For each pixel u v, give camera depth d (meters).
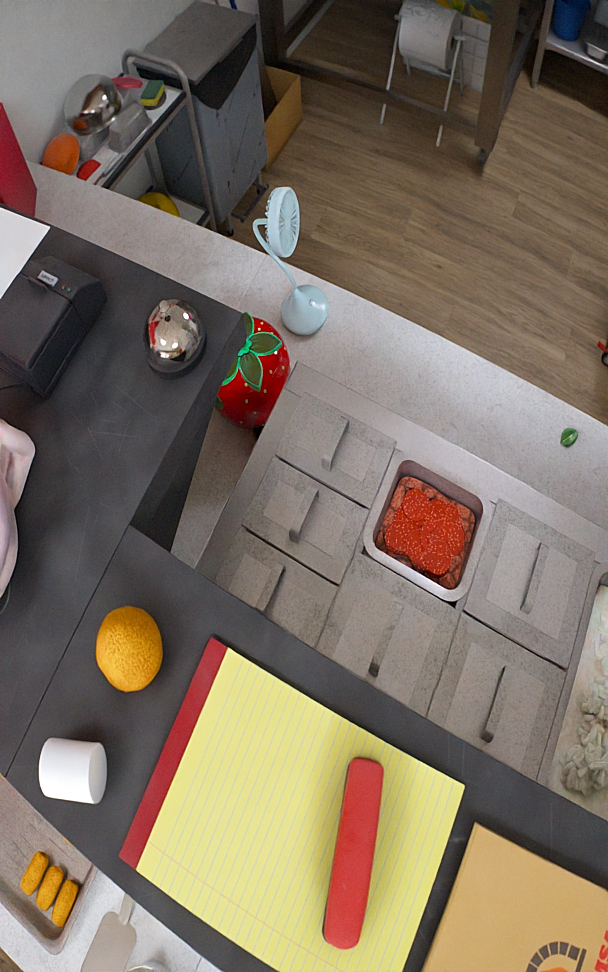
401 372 1.334
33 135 1.872
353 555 0.868
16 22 1.610
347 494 0.898
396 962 0.483
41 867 0.947
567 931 0.472
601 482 1.205
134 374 0.753
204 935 0.507
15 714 0.595
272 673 0.603
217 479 1.259
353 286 2.592
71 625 0.632
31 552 0.667
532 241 2.655
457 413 1.287
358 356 1.356
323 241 2.704
